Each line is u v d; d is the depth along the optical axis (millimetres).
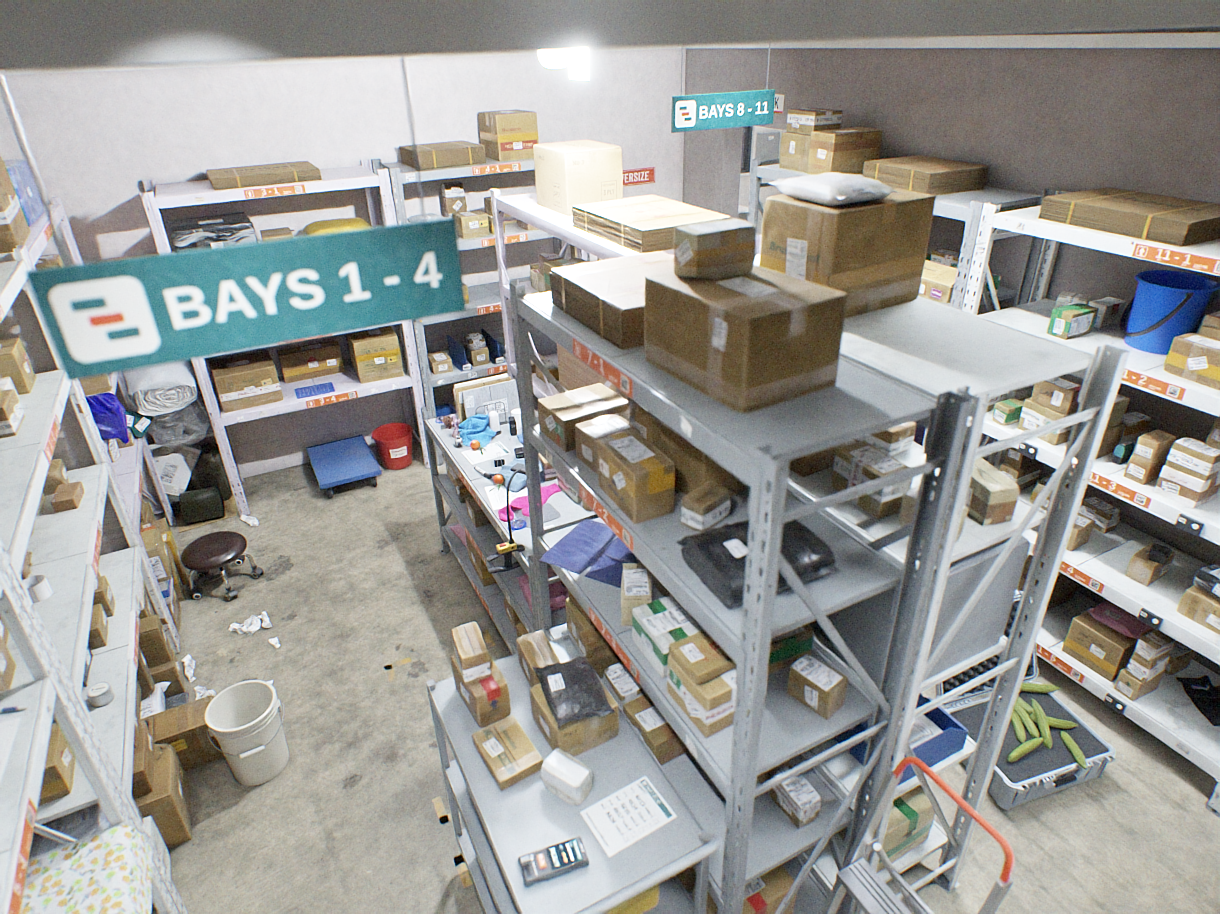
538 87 5237
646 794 2059
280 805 3080
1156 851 2813
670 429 2113
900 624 1877
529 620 3206
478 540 3727
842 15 1300
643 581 2337
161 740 3121
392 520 4892
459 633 2286
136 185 4413
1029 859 2799
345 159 4866
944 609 1985
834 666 2159
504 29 1060
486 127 4941
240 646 3902
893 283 2109
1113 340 3089
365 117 4819
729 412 1581
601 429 2264
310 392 4962
